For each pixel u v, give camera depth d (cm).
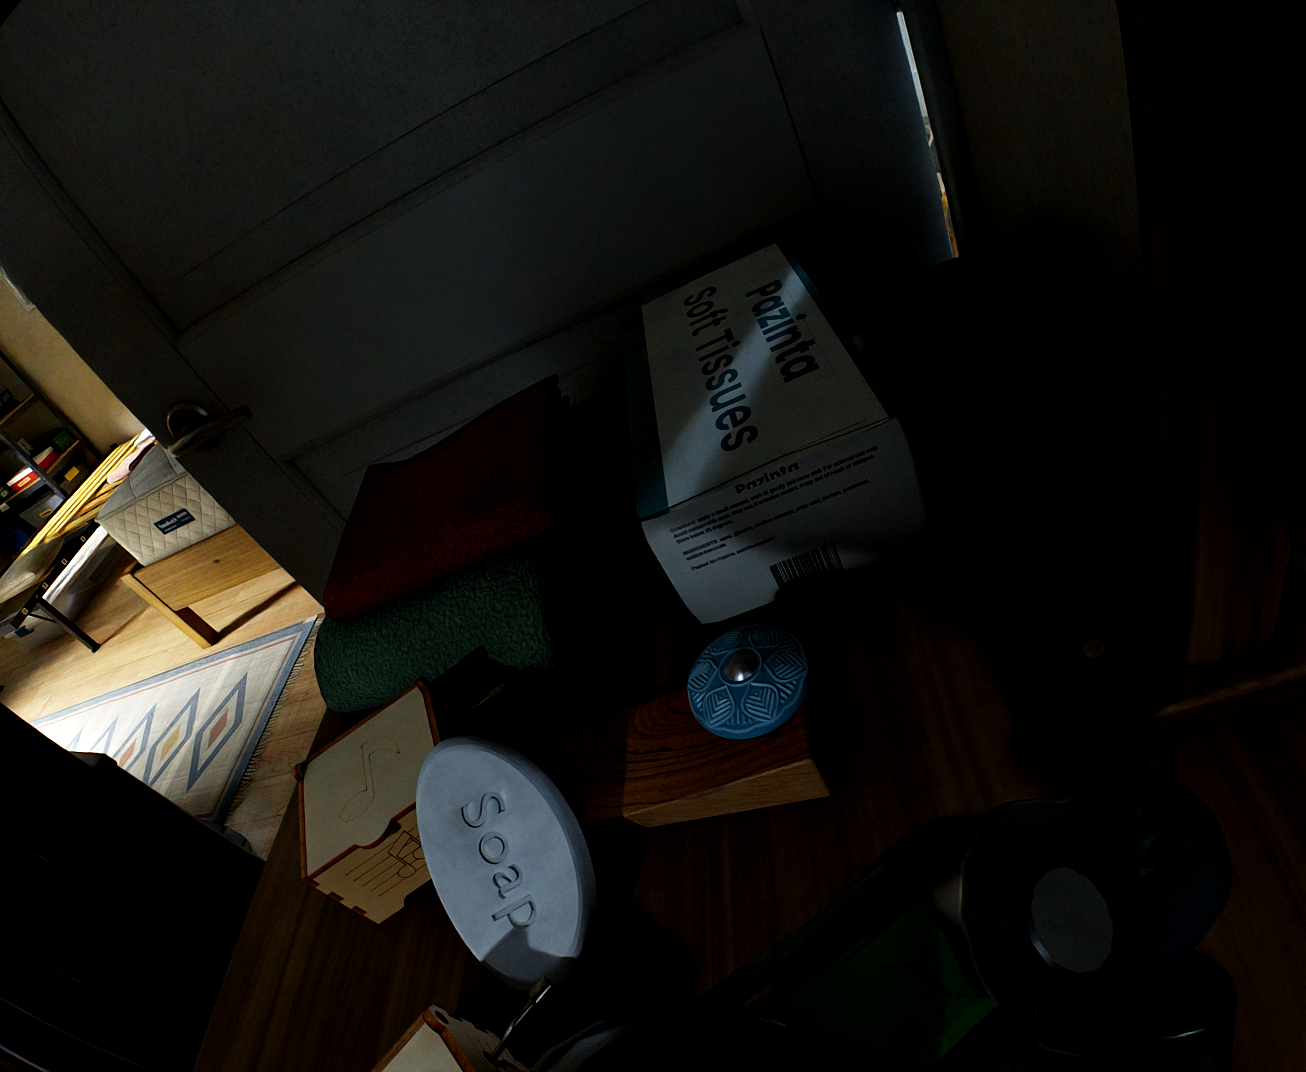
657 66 59.4
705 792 25.9
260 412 78.8
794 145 63.4
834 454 28.7
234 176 62.8
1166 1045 5.4
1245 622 20.3
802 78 59.7
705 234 68.4
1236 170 12.1
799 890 23.9
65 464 426.2
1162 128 13.1
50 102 56.4
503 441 42.8
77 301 68.9
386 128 61.2
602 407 50.0
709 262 70.9
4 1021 45.0
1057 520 30.0
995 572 29.6
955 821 23.3
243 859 68.0
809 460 28.8
